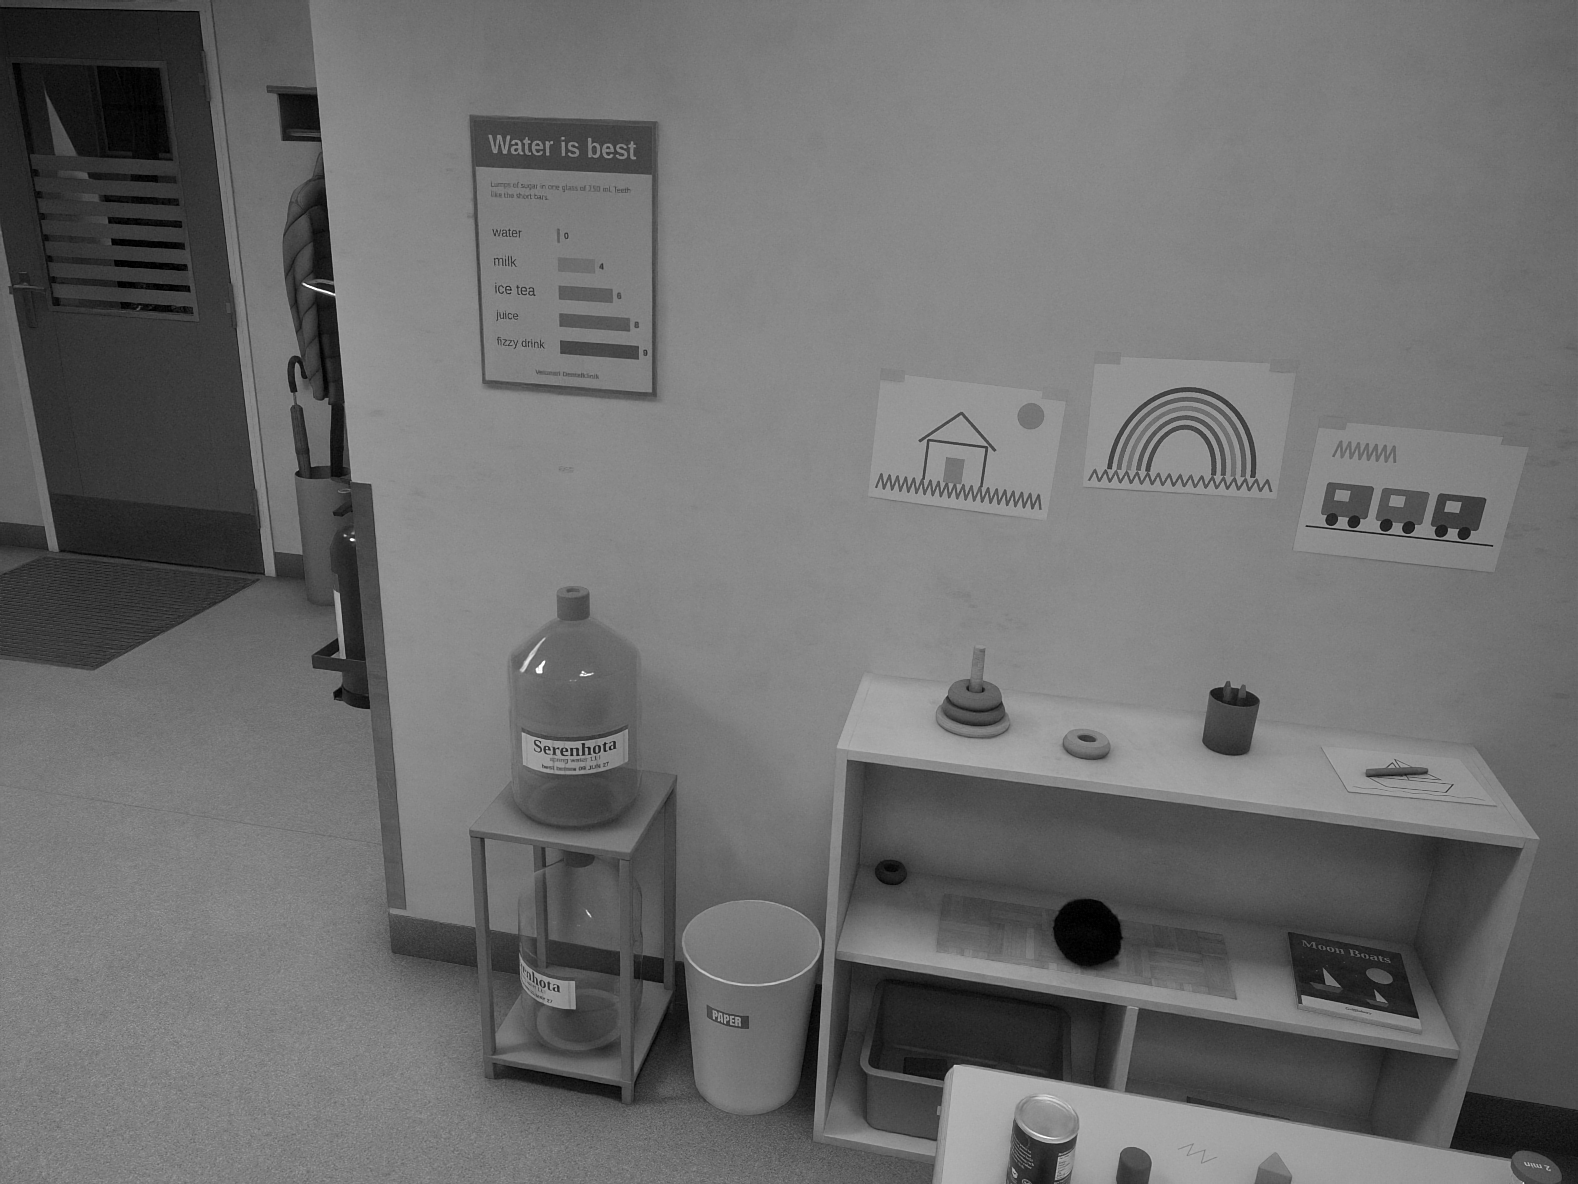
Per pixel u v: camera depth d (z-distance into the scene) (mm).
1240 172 1772
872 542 2077
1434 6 1656
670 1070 2308
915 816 2217
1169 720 2022
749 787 2289
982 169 1843
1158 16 1727
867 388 1990
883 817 2231
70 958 2549
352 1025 2391
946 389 1963
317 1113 2175
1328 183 1753
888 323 1948
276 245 4288
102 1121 2139
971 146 1835
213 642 4121
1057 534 2007
